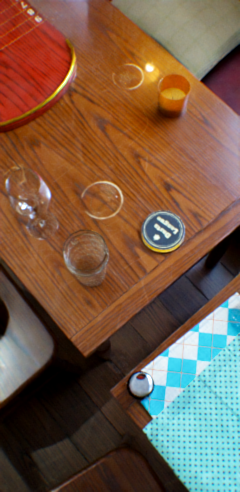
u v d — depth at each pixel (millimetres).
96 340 988
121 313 1006
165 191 1098
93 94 1187
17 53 1206
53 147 1139
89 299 1017
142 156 1129
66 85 1174
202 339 982
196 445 914
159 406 940
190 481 897
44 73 1185
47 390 1671
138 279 1030
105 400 1658
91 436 1620
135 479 1171
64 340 1728
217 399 941
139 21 1487
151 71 1208
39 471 1587
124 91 1189
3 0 1264
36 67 1192
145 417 938
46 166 1123
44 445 1613
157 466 1588
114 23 1260
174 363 967
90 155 1131
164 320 1747
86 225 1073
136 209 1084
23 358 1269
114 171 1116
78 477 1174
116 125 1157
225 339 982
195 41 1443
